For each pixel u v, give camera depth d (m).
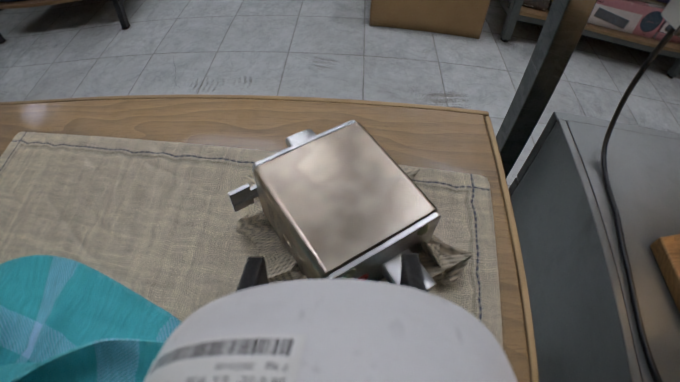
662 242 0.310
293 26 1.586
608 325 0.300
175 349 0.059
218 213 0.153
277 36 1.538
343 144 0.137
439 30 1.581
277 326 0.057
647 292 0.299
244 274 0.093
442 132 0.184
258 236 0.143
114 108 0.191
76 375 0.103
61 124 0.184
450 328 0.060
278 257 0.137
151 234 0.147
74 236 0.144
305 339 0.053
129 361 0.106
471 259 0.145
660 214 0.352
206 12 1.672
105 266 0.137
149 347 0.108
